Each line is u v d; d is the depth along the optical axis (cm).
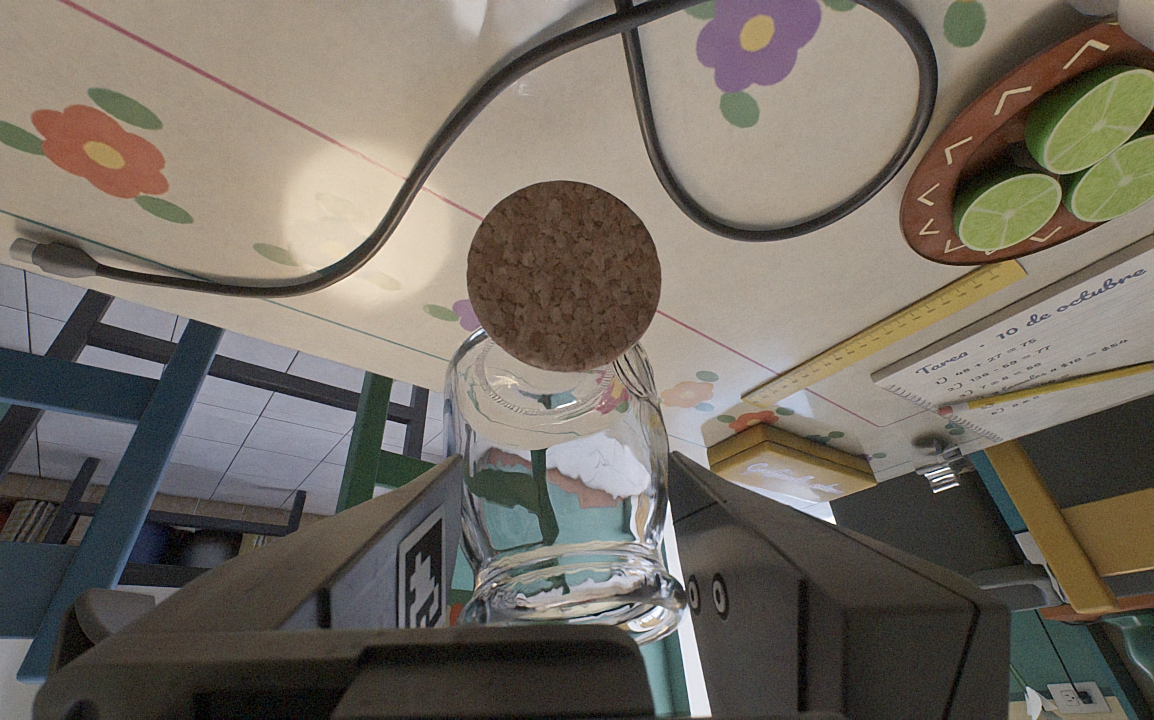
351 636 5.4
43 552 42.4
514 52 19.9
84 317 114.7
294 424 198.1
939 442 55.0
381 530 8.2
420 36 19.2
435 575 10.6
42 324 141.8
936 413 47.5
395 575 8.5
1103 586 51.3
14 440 98.0
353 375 173.0
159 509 241.7
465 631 5.4
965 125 22.1
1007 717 5.9
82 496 204.5
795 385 42.8
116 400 50.5
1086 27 18.9
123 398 50.9
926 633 5.9
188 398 53.3
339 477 243.7
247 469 229.2
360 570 7.3
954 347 38.4
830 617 6.1
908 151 24.1
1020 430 52.7
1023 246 28.7
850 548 7.4
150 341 120.8
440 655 5.2
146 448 49.0
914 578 6.5
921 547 79.6
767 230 28.3
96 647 5.2
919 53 20.4
